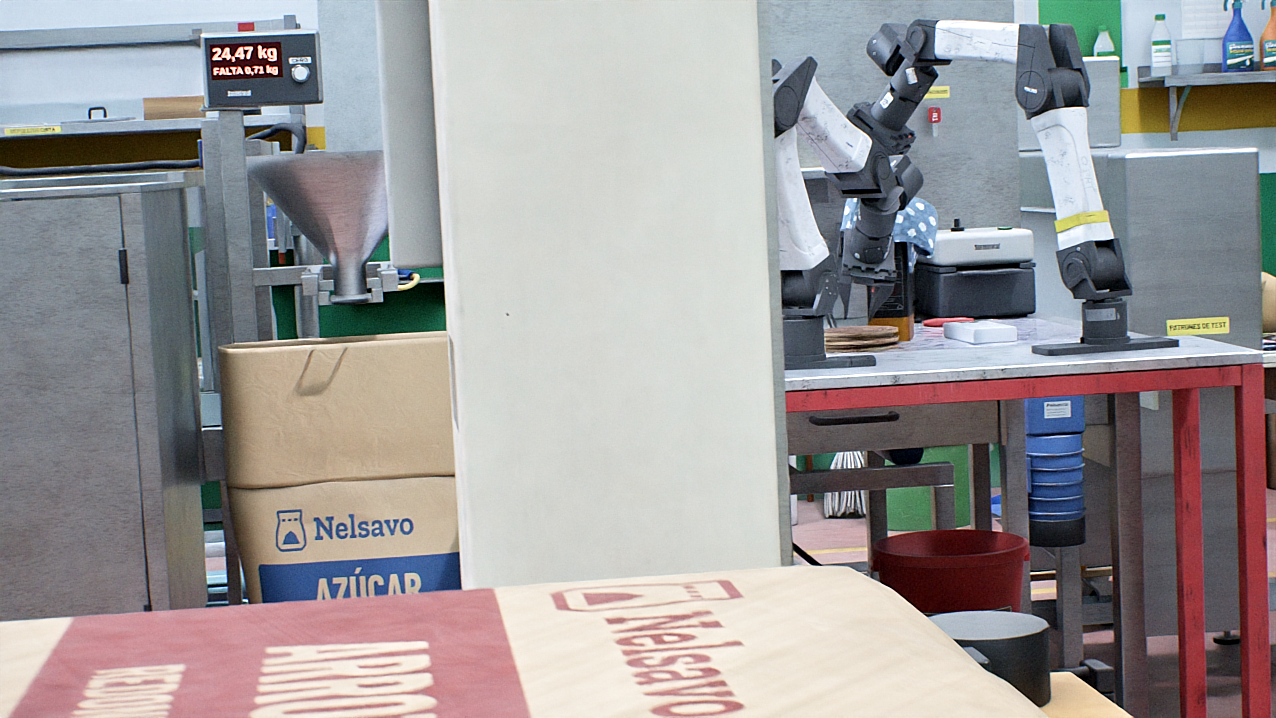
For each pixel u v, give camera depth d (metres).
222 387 3.564
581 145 1.557
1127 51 7.461
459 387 1.567
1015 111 4.058
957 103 4.044
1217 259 4.228
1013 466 4.061
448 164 1.549
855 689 0.698
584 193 1.560
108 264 3.306
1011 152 4.064
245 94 3.843
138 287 3.314
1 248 3.285
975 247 3.867
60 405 3.316
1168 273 4.219
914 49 3.387
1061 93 3.190
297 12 7.122
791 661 0.740
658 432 1.582
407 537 3.568
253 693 0.731
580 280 1.565
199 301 4.866
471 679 0.736
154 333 3.445
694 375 1.581
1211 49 7.495
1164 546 4.340
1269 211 7.571
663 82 1.560
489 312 1.559
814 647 0.759
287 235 4.488
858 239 3.305
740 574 0.896
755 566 1.599
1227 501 4.347
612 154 1.560
